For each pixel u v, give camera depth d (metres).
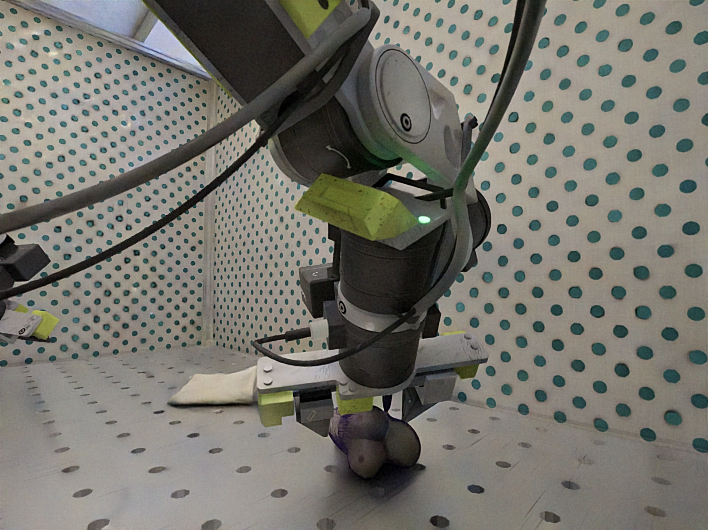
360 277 0.194
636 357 0.343
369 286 0.194
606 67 0.368
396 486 0.270
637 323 0.344
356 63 0.160
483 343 0.450
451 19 0.498
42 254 0.496
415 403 0.284
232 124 0.141
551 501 0.247
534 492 0.259
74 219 0.774
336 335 0.221
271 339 0.211
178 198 0.936
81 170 0.786
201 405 0.464
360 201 0.153
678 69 0.328
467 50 0.480
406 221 0.165
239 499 0.254
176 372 0.652
